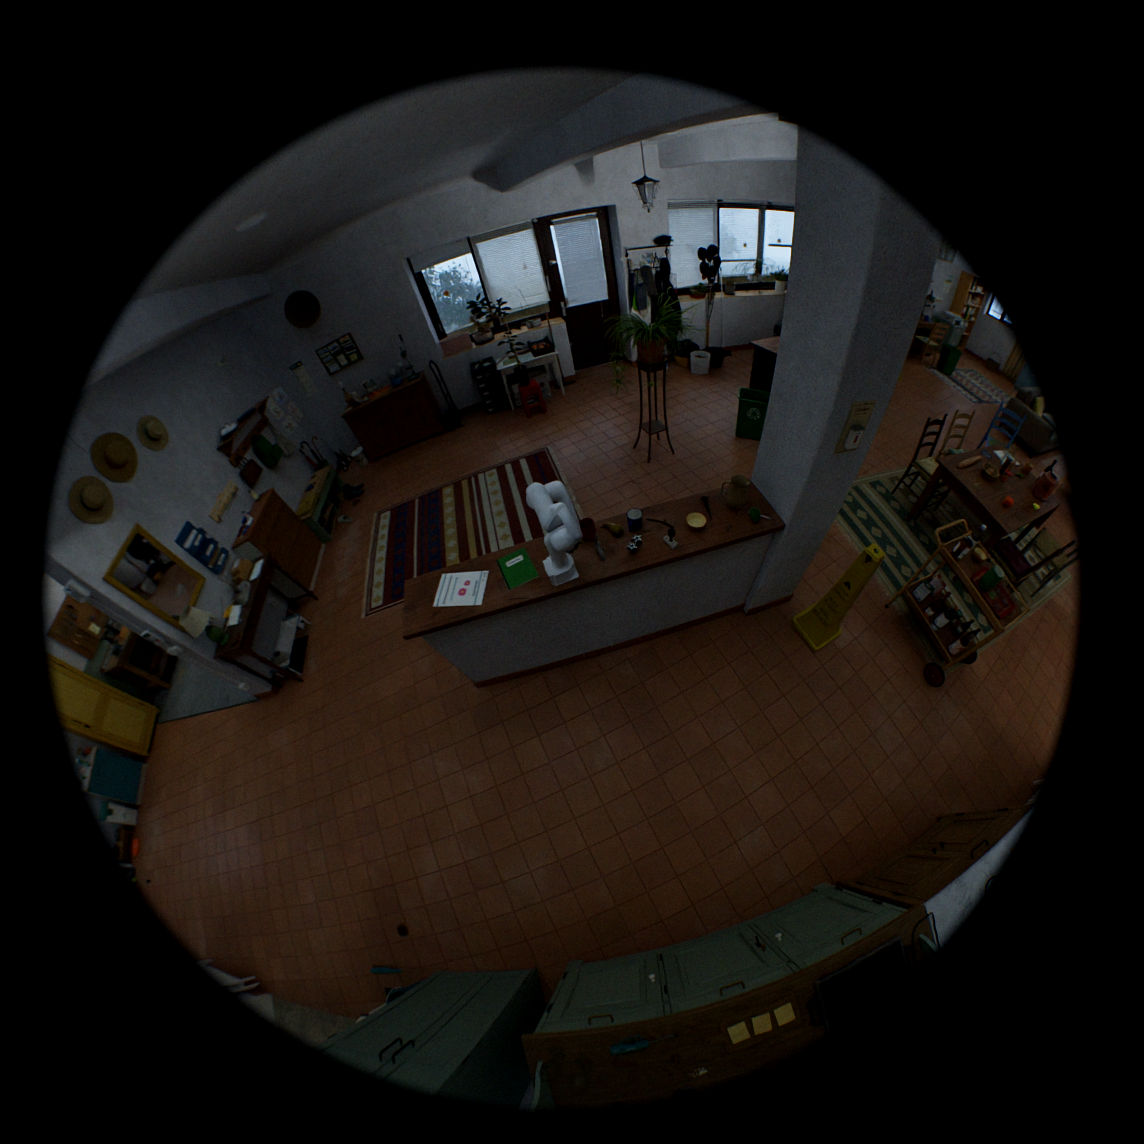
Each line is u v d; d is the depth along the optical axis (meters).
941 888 0.726
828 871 1.419
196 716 2.928
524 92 0.830
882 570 2.359
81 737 1.977
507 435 4.404
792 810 1.683
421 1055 0.627
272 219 1.274
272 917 1.686
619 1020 0.799
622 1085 0.575
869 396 1.035
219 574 2.496
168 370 1.910
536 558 1.839
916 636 2.002
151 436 1.767
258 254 1.827
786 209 3.212
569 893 1.696
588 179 2.704
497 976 1.335
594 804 1.977
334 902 1.770
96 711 2.150
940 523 2.435
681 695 2.247
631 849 1.785
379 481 4.503
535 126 1.377
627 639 2.433
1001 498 1.627
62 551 1.037
